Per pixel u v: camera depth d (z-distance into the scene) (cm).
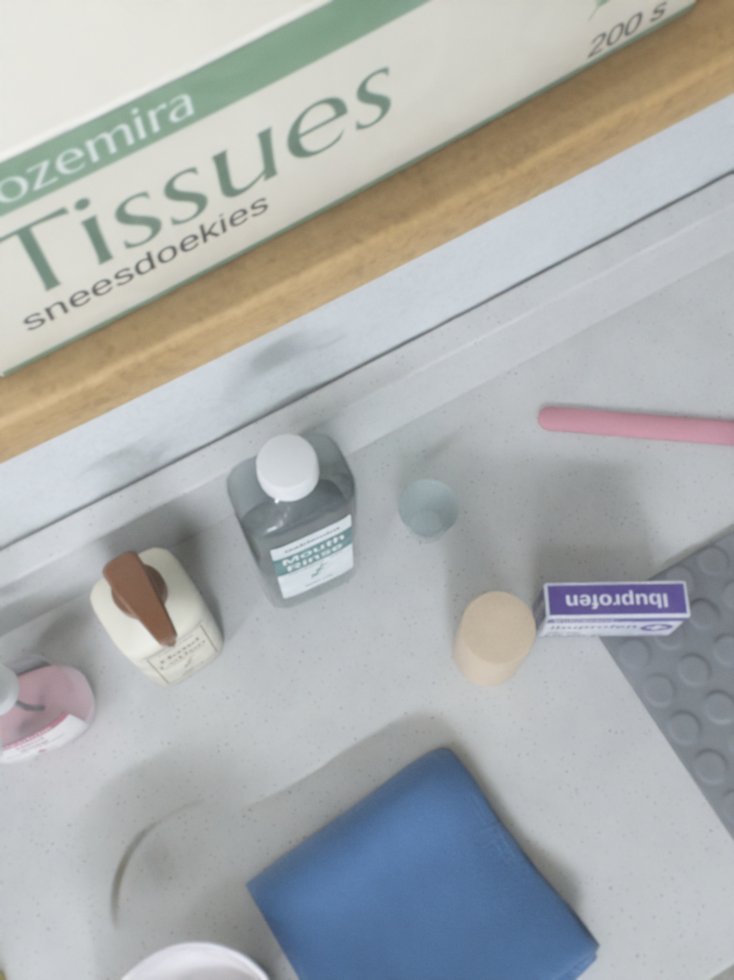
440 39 28.4
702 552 80.4
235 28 24.7
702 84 34.0
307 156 29.3
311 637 78.7
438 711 77.0
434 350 76.8
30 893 73.3
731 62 33.9
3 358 29.5
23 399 30.1
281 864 71.5
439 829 72.0
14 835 74.5
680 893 73.2
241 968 69.5
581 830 74.4
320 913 70.3
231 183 28.4
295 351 70.1
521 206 69.3
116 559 62.8
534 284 78.5
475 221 33.7
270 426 74.9
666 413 84.4
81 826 74.6
